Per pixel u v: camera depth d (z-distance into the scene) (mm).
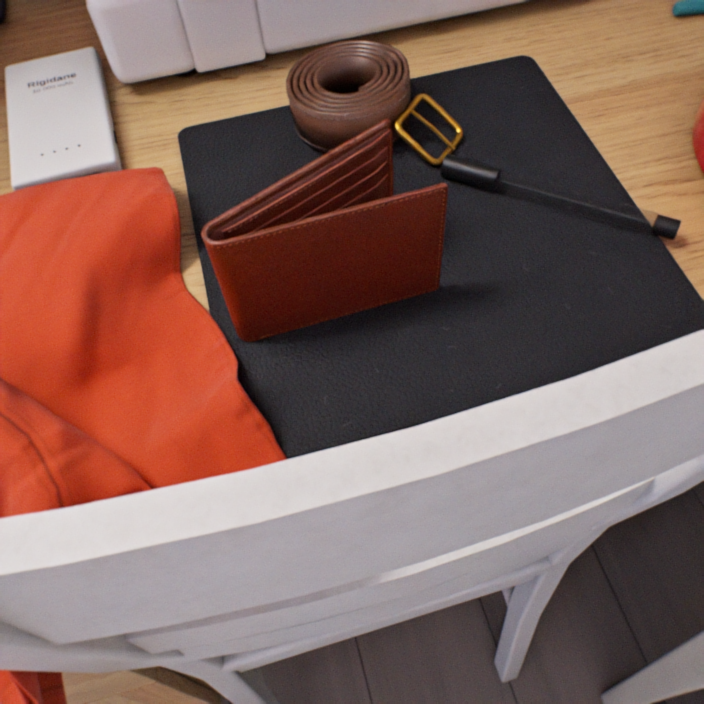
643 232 384
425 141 435
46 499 279
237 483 191
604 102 453
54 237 360
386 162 348
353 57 435
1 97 492
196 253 399
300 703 928
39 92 468
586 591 987
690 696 907
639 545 1019
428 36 504
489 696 920
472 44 496
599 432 203
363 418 329
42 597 203
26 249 355
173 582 213
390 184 362
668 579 990
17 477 282
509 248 383
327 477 190
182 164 436
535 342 348
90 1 425
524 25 506
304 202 324
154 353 357
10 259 351
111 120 459
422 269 349
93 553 182
